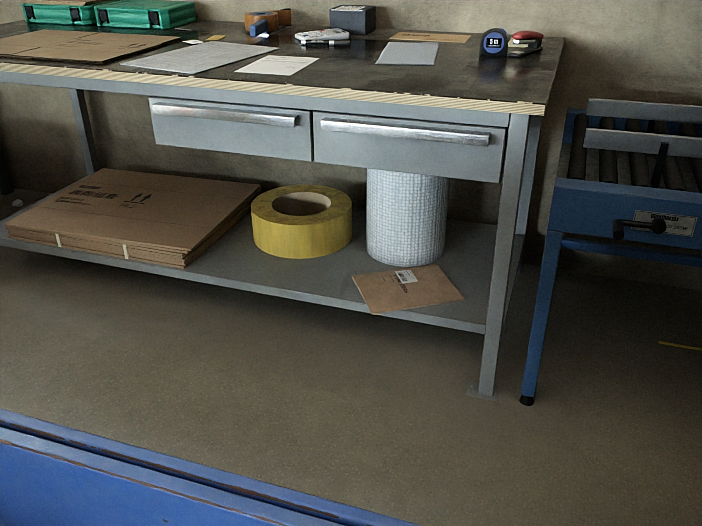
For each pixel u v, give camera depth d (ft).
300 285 6.233
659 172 4.752
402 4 6.717
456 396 5.576
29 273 7.534
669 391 5.614
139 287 7.238
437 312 5.797
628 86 6.373
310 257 6.721
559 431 5.193
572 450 5.010
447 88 4.534
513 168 4.535
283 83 4.705
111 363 6.019
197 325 6.563
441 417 5.346
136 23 6.952
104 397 5.597
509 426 5.247
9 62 5.446
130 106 8.462
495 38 5.435
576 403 5.486
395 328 6.491
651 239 4.448
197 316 6.710
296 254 6.692
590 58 6.368
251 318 6.669
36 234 7.020
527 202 7.009
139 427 5.268
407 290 6.110
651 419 5.308
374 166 4.885
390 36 6.432
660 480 4.740
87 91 8.578
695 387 5.658
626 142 4.767
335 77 4.859
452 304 5.913
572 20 6.262
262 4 7.217
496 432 5.188
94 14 7.217
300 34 6.308
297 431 5.214
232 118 4.999
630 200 4.370
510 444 5.071
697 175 4.750
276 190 7.338
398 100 4.479
